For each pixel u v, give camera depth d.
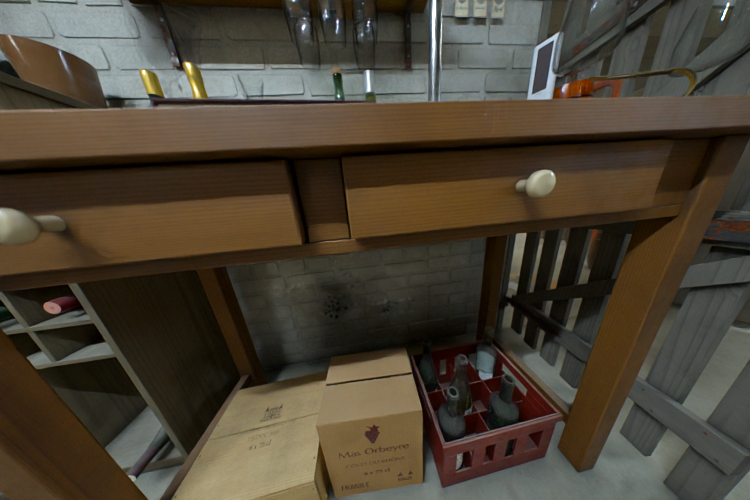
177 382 0.536
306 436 0.476
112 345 0.417
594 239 1.555
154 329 0.493
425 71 0.622
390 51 0.590
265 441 0.473
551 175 0.184
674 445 0.521
